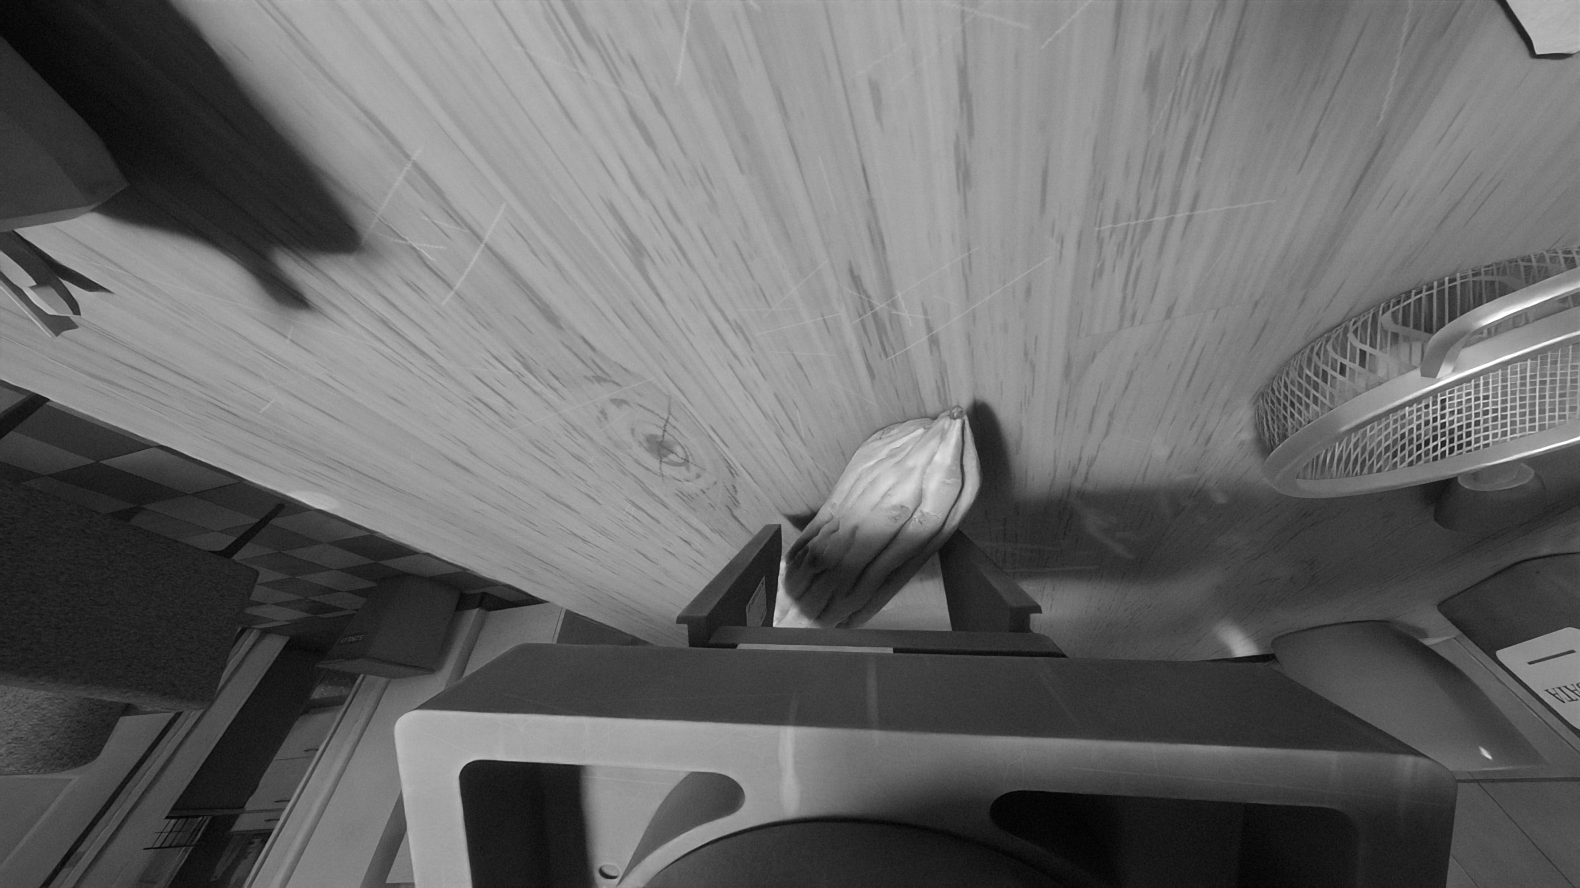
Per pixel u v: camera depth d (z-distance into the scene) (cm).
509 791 6.5
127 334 9.4
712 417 12.2
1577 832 43.5
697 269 8.8
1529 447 11.1
